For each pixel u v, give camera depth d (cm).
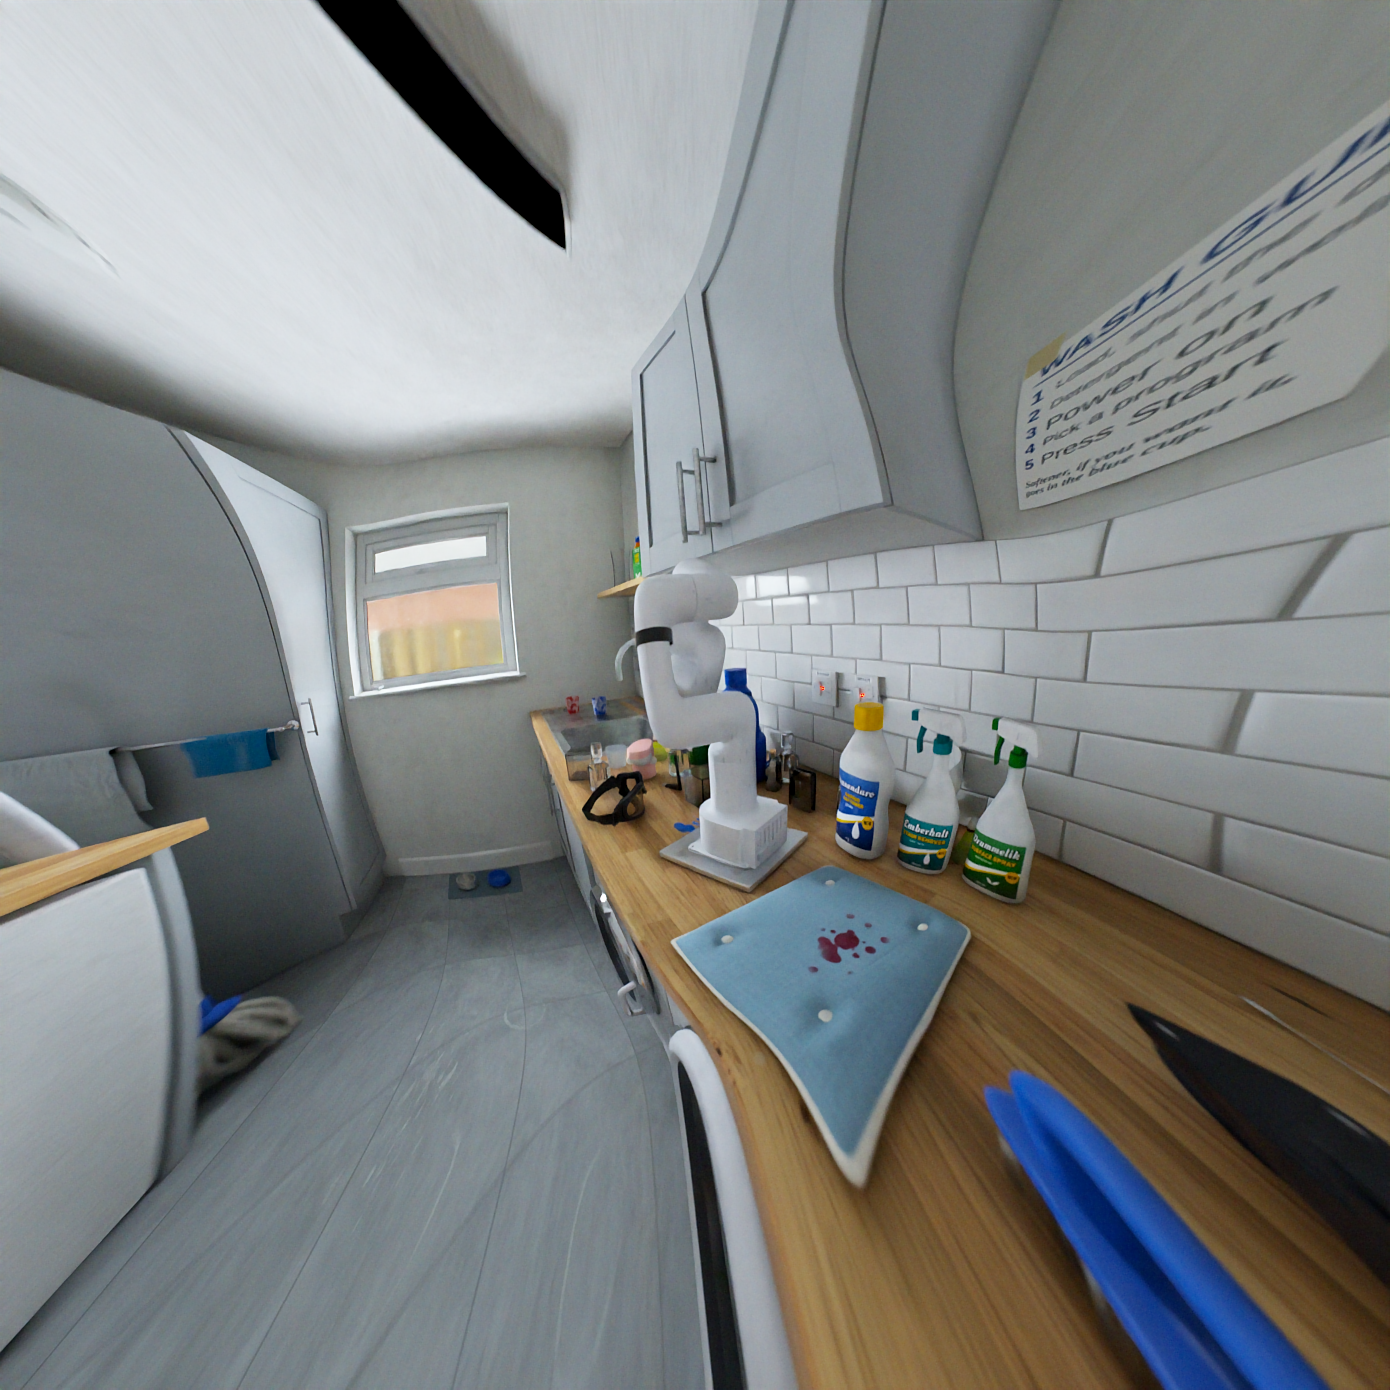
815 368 41.8
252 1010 98.4
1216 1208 24.2
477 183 67.3
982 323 45.7
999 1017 28.4
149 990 80.0
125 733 103.4
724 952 40.5
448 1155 77.4
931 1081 25.0
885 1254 20.7
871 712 59.8
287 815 117.3
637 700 223.1
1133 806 38.4
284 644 113.5
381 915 143.0
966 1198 22.1
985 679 57.8
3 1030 70.7
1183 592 34.5
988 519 51.3
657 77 59.9
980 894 41.7
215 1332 74.7
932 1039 26.9
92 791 99.1
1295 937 35.6
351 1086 90.8
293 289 85.5
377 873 154.7
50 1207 78.9
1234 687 33.7
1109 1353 20.7
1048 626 44.0
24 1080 73.1
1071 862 43.3
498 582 214.6
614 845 75.2
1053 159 43.1
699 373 68.2
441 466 173.9
